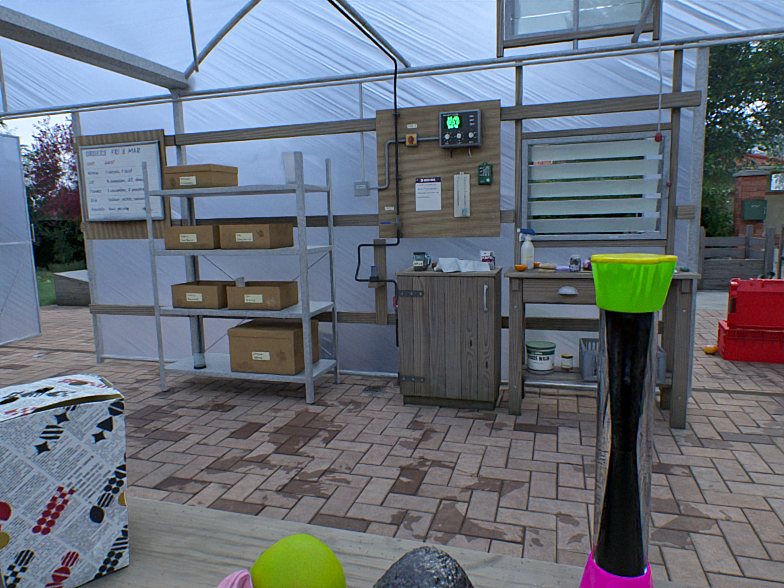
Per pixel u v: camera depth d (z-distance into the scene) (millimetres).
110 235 4116
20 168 5275
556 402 3208
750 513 1993
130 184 3985
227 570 464
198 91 3790
